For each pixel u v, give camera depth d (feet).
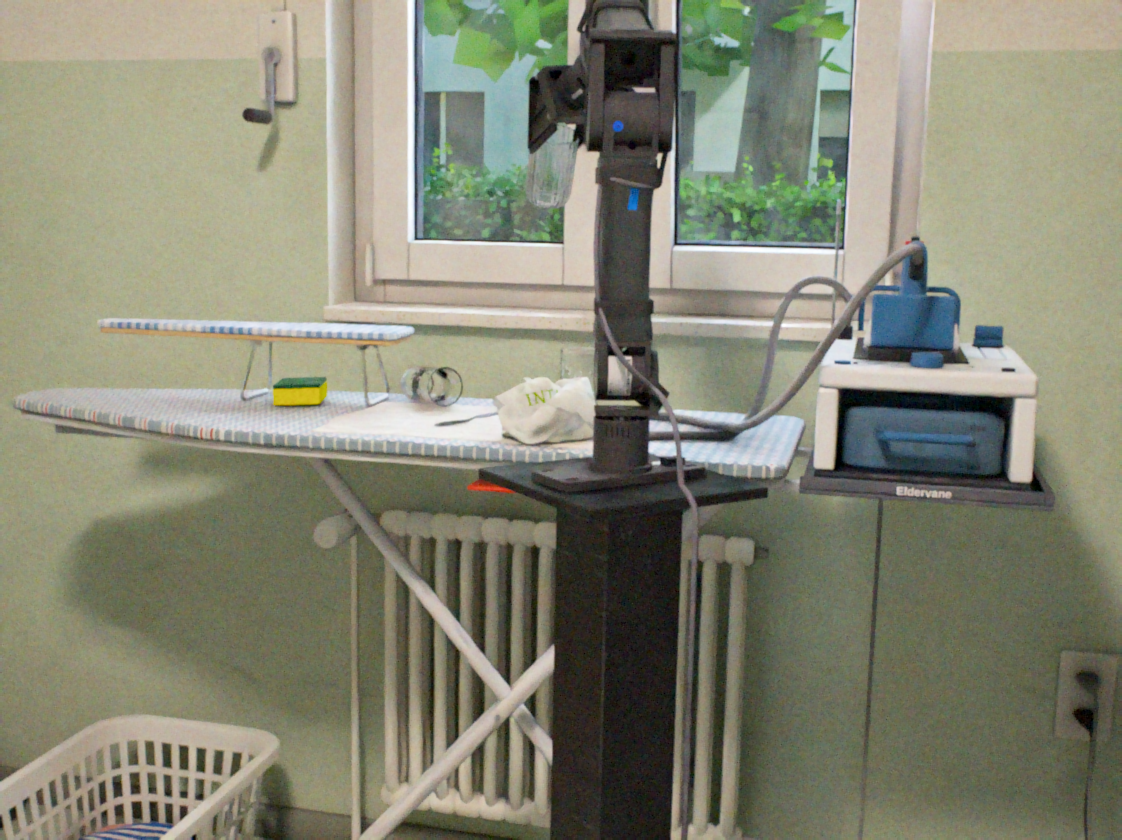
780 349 6.813
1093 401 6.465
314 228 7.365
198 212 7.531
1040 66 6.290
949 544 6.750
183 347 7.690
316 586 7.714
